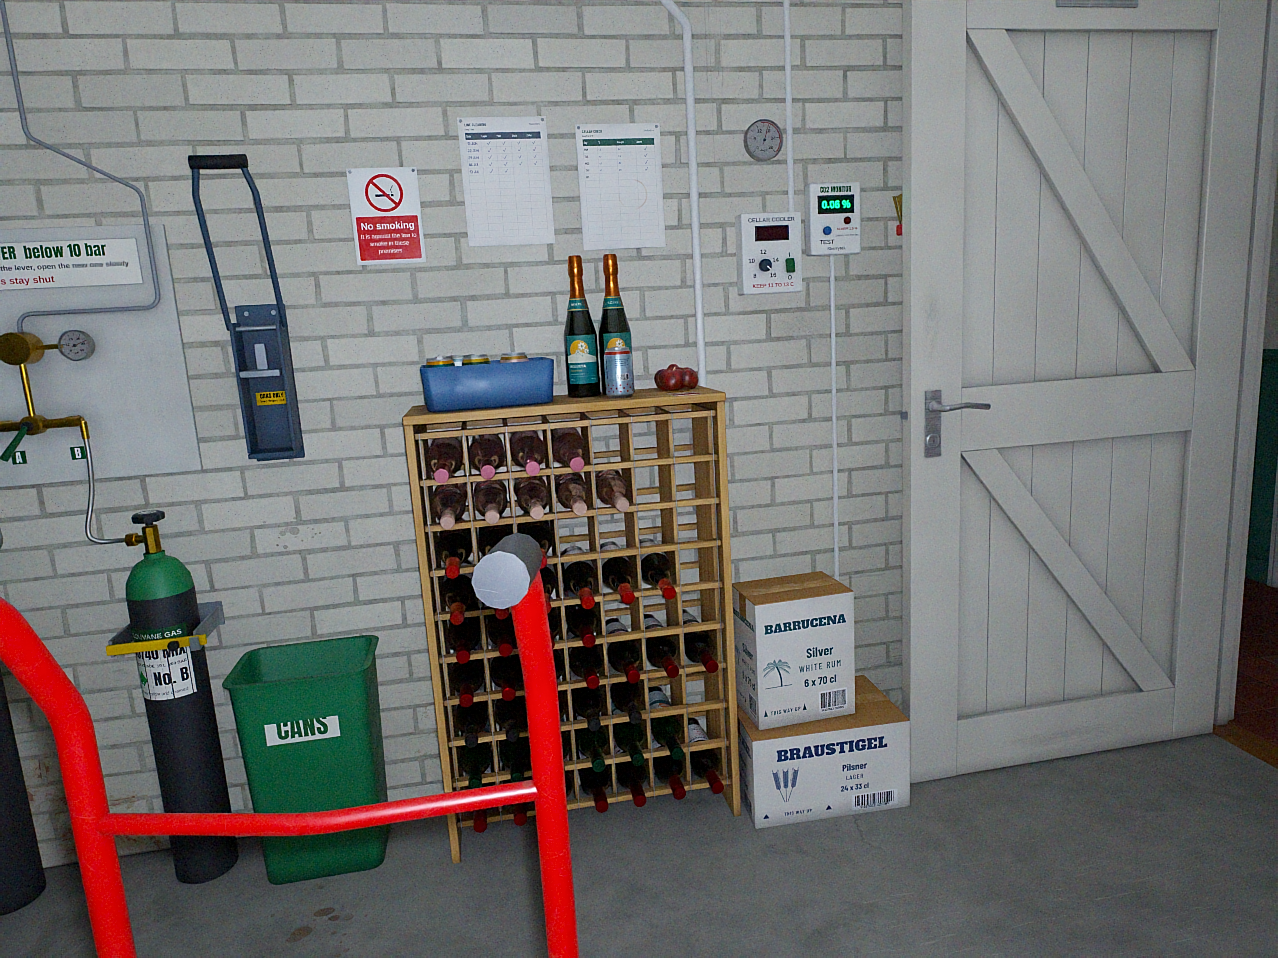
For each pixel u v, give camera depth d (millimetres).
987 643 2226
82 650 2021
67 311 1859
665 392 2002
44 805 2065
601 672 2122
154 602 1865
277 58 1881
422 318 2037
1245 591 3494
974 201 2004
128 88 1837
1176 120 2066
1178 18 1998
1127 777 2210
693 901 1839
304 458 2040
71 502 1960
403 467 2089
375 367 2039
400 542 2123
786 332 2214
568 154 2034
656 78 2041
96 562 1992
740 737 2161
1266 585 3551
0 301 1844
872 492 2342
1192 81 2056
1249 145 2091
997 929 1705
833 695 2124
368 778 1967
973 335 2063
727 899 1839
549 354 2112
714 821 2125
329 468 2055
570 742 2089
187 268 1920
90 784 621
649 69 2039
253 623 2084
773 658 2065
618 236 2080
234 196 1914
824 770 2085
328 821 612
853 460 2314
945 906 1779
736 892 1860
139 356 1915
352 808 620
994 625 2218
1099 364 2143
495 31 1955
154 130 1860
